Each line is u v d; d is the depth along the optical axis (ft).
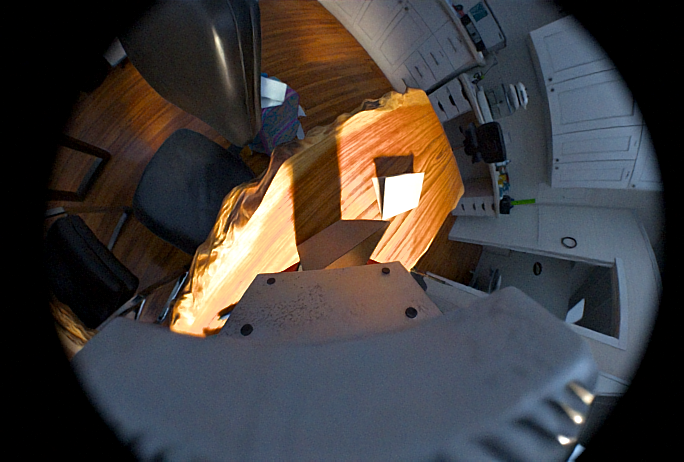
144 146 1.028
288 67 2.111
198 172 1.011
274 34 1.593
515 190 4.312
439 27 1.307
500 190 4.095
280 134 1.945
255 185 0.643
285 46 1.862
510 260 9.010
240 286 0.638
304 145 0.707
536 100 1.660
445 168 1.453
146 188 0.689
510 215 4.602
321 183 0.791
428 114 1.204
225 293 0.596
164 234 0.898
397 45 2.236
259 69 0.405
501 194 4.153
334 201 0.849
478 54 1.384
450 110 3.143
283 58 1.970
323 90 2.685
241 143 0.806
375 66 3.204
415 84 3.046
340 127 0.782
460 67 1.940
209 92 0.355
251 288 0.241
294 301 0.221
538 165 2.902
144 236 1.330
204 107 0.469
